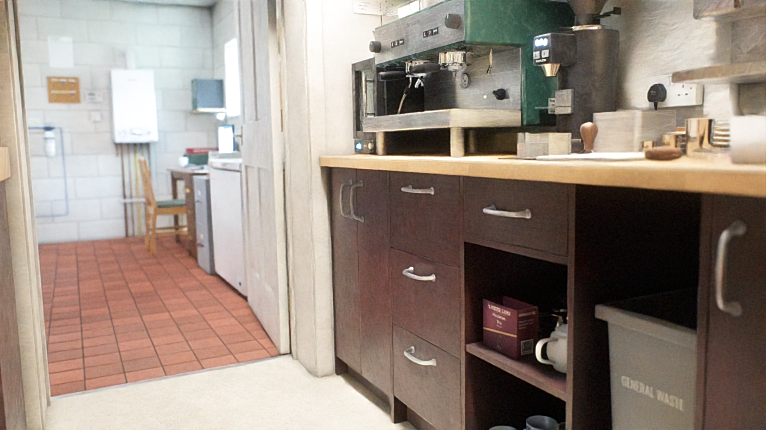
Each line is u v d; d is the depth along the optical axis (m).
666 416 1.175
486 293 1.673
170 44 6.539
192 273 4.593
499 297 1.665
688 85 1.606
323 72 2.387
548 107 1.700
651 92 1.680
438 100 2.203
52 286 4.254
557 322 1.625
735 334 0.965
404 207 1.902
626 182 1.080
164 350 2.871
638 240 1.348
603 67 1.646
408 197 1.875
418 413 1.913
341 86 2.442
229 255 4.001
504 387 1.732
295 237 2.608
